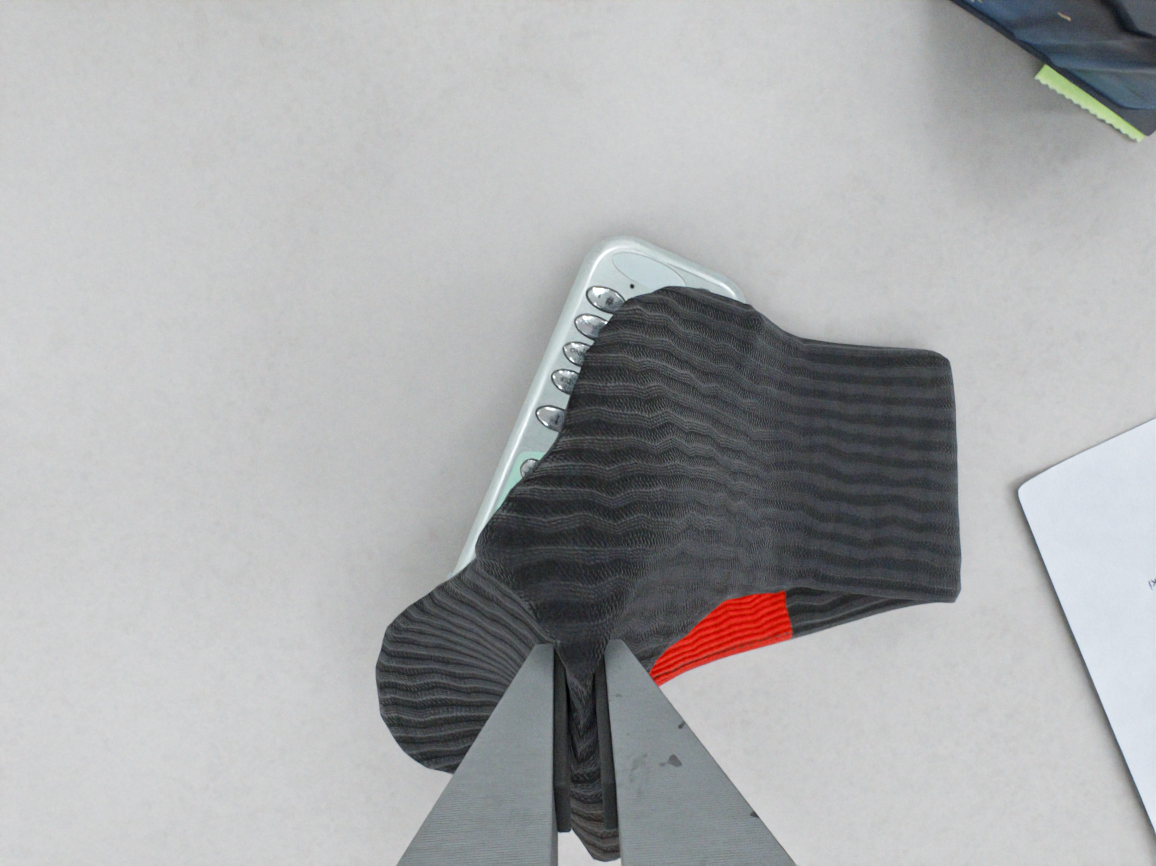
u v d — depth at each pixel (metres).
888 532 0.212
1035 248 0.226
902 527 0.212
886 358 0.216
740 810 0.100
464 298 0.220
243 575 0.225
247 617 0.226
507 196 0.218
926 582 0.212
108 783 0.230
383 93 0.213
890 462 0.214
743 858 0.093
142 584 0.224
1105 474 0.233
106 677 0.226
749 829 0.097
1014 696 0.239
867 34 0.218
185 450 0.221
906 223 0.223
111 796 0.230
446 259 0.219
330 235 0.217
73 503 0.221
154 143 0.212
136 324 0.217
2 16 0.207
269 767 0.231
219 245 0.216
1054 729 0.241
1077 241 0.226
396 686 0.203
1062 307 0.228
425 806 0.235
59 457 0.219
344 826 0.234
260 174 0.214
